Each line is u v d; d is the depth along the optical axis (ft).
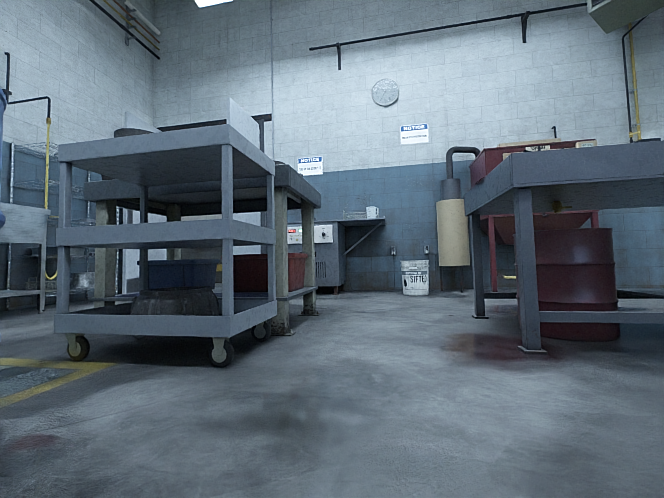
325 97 14.055
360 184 13.534
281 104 14.462
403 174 13.192
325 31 14.219
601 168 3.898
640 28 11.733
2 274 9.489
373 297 10.507
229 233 3.693
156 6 16.128
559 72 12.205
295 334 5.405
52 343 5.202
